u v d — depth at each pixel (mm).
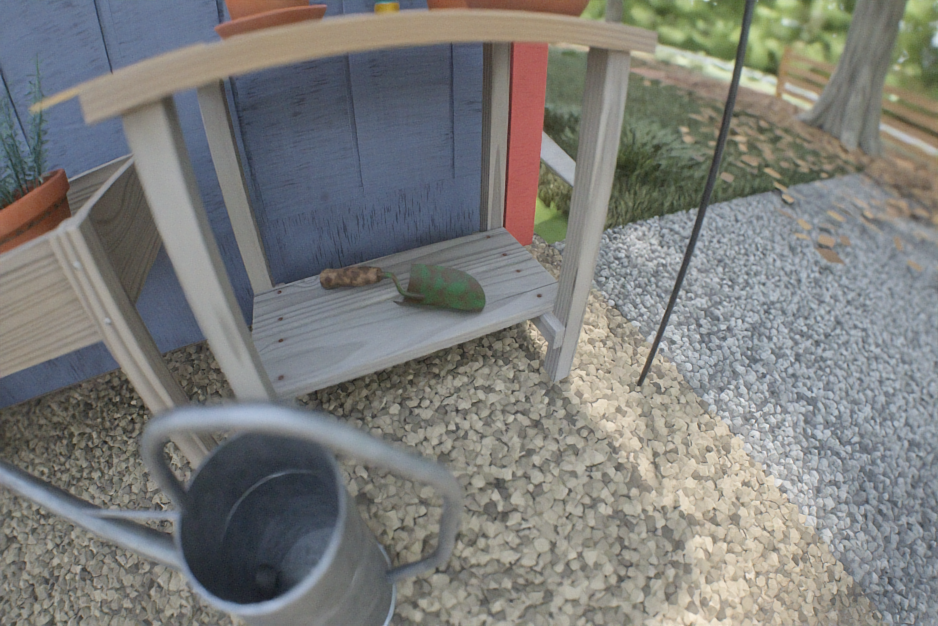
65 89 386
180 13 424
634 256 975
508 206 875
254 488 349
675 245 1018
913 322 734
